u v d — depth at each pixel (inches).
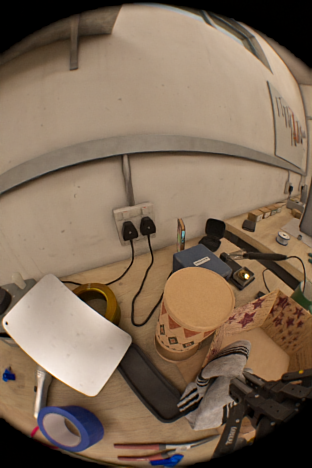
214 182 19.80
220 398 2.57
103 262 19.61
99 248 18.27
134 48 5.53
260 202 28.15
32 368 5.87
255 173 22.51
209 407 2.47
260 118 15.78
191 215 21.31
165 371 7.42
